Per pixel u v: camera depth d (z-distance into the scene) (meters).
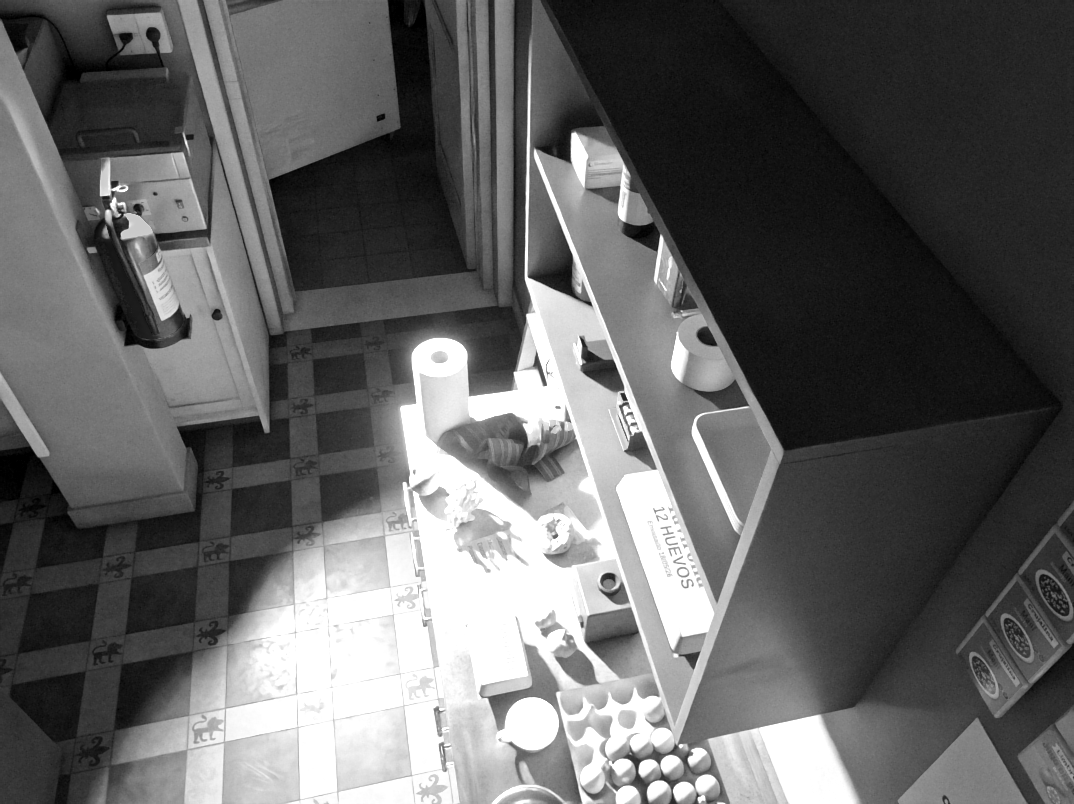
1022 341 0.785
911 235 0.912
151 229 2.271
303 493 3.013
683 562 1.249
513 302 3.665
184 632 2.644
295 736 2.439
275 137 4.065
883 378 0.764
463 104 3.292
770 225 0.916
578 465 2.053
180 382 2.971
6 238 2.091
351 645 2.632
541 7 1.391
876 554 0.875
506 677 1.613
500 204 3.333
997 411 0.741
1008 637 0.811
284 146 4.125
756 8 1.195
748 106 1.089
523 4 2.686
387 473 3.085
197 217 2.490
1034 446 0.787
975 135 0.808
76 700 2.490
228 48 2.815
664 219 0.917
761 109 1.085
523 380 2.747
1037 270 0.756
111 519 2.883
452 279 3.836
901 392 0.753
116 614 2.678
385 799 2.332
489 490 1.994
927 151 0.879
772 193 0.957
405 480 3.066
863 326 0.810
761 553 0.820
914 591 0.962
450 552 1.875
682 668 1.212
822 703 1.161
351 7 3.957
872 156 0.974
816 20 1.049
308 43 3.912
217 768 2.373
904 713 1.074
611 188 1.488
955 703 0.966
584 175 1.462
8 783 2.076
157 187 2.397
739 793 1.552
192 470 2.988
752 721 1.151
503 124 3.090
